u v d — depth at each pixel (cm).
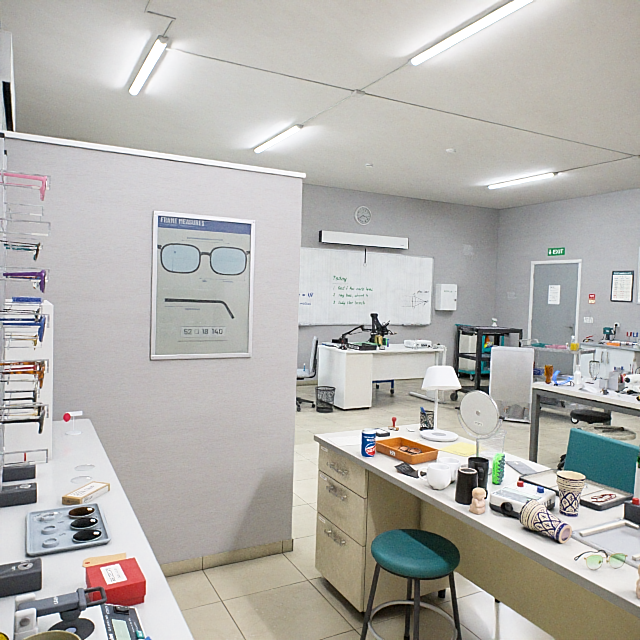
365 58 393.6
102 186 260.3
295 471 456.7
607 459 262.2
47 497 160.7
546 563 157.0
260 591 273.6
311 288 870.7
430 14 329.0
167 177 273.9
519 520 182.5
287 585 279.8
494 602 270.3
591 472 268.7
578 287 895.5
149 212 270.8
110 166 261.4
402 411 703.5
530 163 684.9
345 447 261.9
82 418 261.8
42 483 171.7
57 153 250.8
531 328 979.9
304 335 871.3
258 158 704.2
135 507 275.5
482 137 579.7
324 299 882.5
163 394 278.8
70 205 254.4
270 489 309.3
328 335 891.4
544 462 503.8
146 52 395.3
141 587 108.2
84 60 412.9
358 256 907.5
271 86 453.6
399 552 207.7
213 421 291.8
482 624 251.8
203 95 479.9
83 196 256.7
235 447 298.3
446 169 732.1
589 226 880.4
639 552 159.8
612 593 139.3
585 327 885.4
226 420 295.1
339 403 702.0
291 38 366.1
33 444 191.9
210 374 289.6
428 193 909.4
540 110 490.7
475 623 252.4
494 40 359.7
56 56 407.3
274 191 300.6
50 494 163.0
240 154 686.3
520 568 207.2
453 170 736.7
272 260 302.3
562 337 923.3
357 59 395.7
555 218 936.9
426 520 255.6
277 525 312.5
